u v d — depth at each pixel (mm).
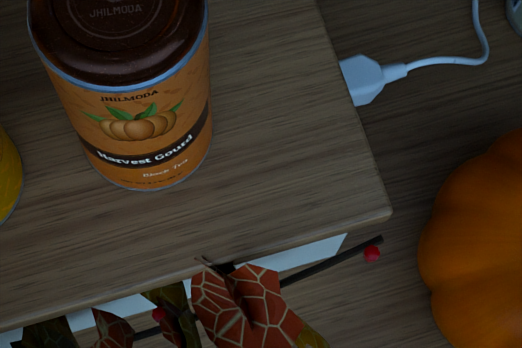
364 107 603
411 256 571
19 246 420
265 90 451
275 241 426
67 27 307
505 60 619
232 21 463
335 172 439
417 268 568
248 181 435
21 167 428
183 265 420
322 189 436
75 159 435
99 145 377
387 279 565
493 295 463
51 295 413
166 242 423
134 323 549
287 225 429
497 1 634
